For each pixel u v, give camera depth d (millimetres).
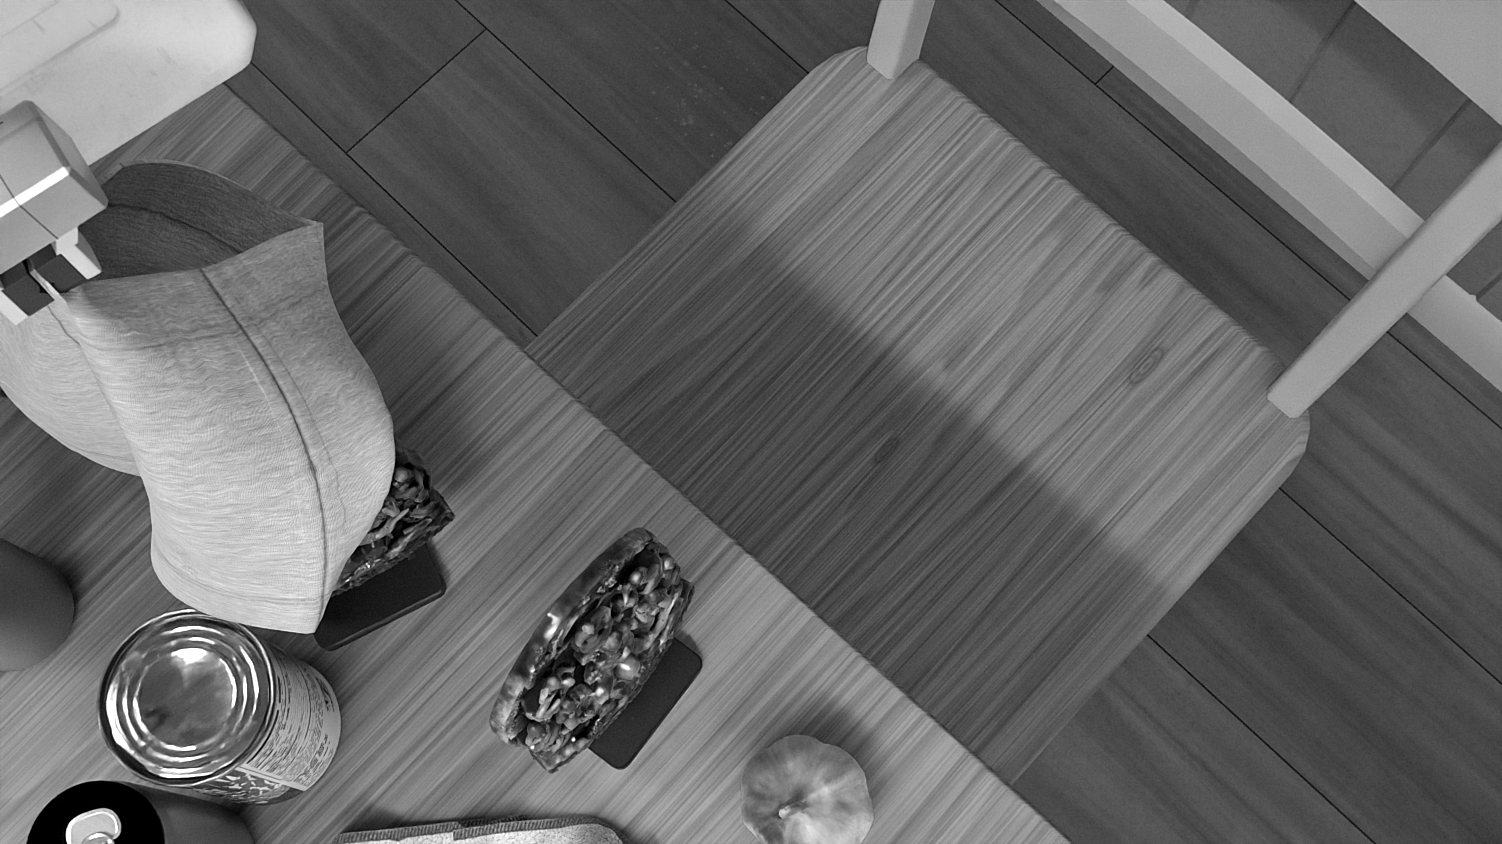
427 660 825
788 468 1153
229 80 1727
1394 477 1617
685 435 1159
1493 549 1599
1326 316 1659
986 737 1106
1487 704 1563
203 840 719
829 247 1193
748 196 1203
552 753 740
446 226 1686
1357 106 1482
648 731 807
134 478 848
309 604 688
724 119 1714
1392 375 1643
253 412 640
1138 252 1191
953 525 1142
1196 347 1174
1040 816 806
